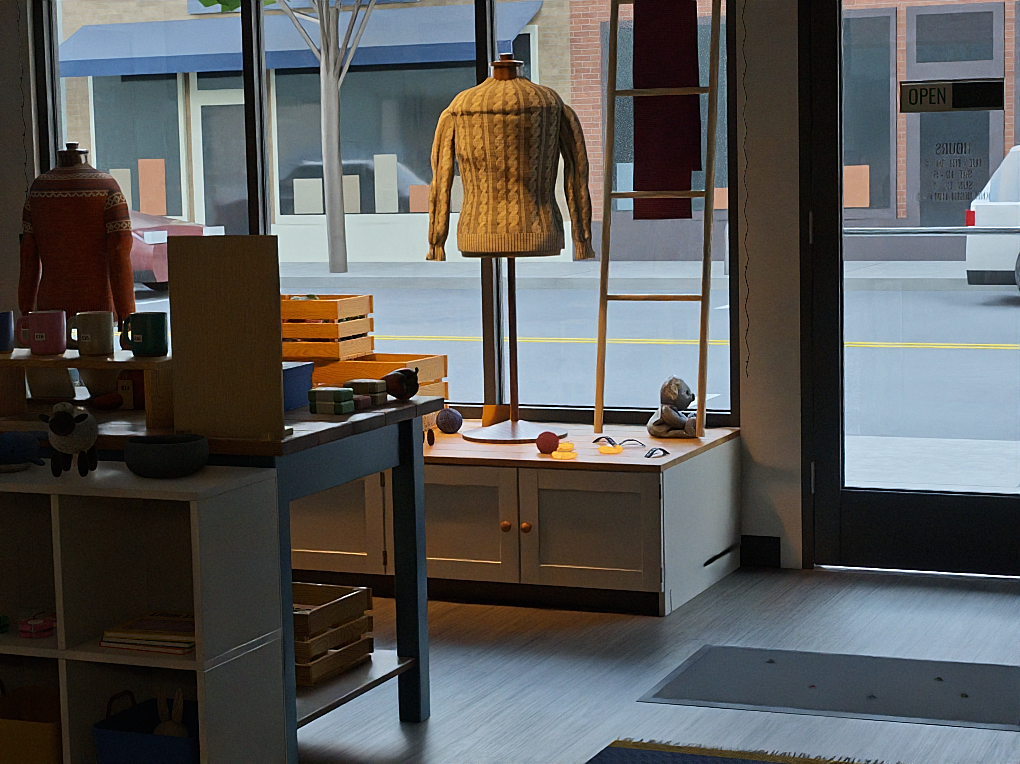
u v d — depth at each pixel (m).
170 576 4.347
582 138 6.526
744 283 6.673
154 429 4.476
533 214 6.502
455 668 5.507
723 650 5.609
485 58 6.977
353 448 4.669
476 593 6.344
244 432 4.299
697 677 5.329
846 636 5.765
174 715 4.187
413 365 6.765
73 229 7.092
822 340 6.596
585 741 4.796
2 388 4.753
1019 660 5.454
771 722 4.919
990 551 6.461
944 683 5.213
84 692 4.168
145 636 4.077
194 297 4.311
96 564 4.197
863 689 5.173
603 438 6.582
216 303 4.292
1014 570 6.439
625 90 6.622
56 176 7.115
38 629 4.204
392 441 4.851
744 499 6.753
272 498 4.212
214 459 4.365
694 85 6.606
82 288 7.117
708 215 6.486
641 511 6.042
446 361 6.948
